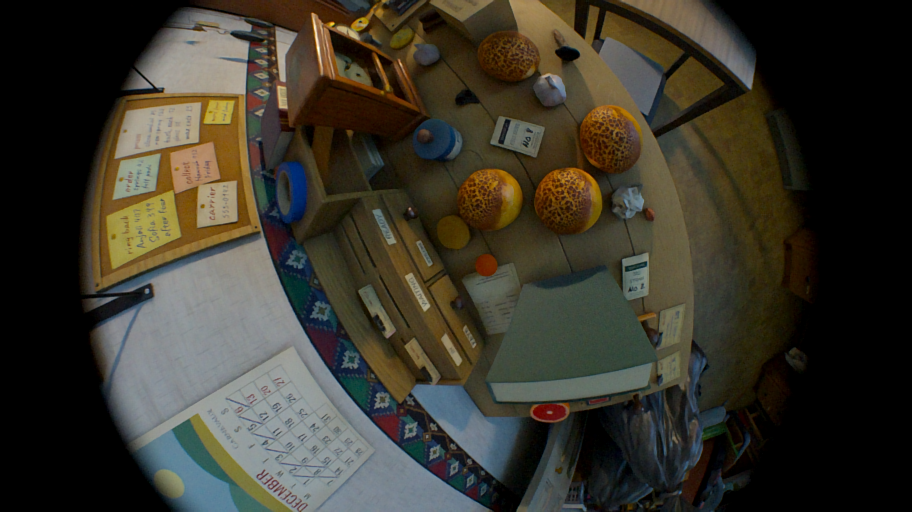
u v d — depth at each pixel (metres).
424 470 0.331
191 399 0.088
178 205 0.131
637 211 0.243
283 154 0.281
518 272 0.383
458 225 0.394
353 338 0.359
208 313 0.162
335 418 0.261
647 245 0.248
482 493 0.397
